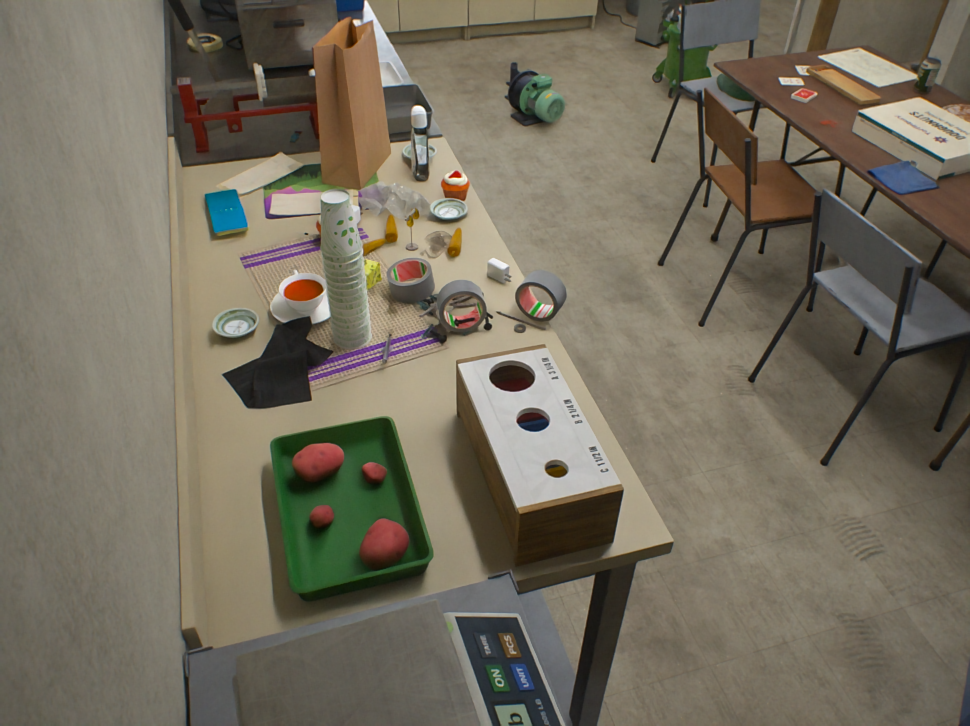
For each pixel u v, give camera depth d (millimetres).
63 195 909
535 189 3973
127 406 1034
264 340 1693
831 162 4264
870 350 3127
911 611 2280
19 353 661
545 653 1975
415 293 1771
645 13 5308
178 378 1470
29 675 556
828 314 3289
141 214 1459
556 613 2246
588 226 3735
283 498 1341
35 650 575
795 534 2468
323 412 1541
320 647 966
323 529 1338
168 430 1310
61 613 643
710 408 2865
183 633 1108
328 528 1339
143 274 1355
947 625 2250
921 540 2464
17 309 677
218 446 1470
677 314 3262
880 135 2763
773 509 2537
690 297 3350
